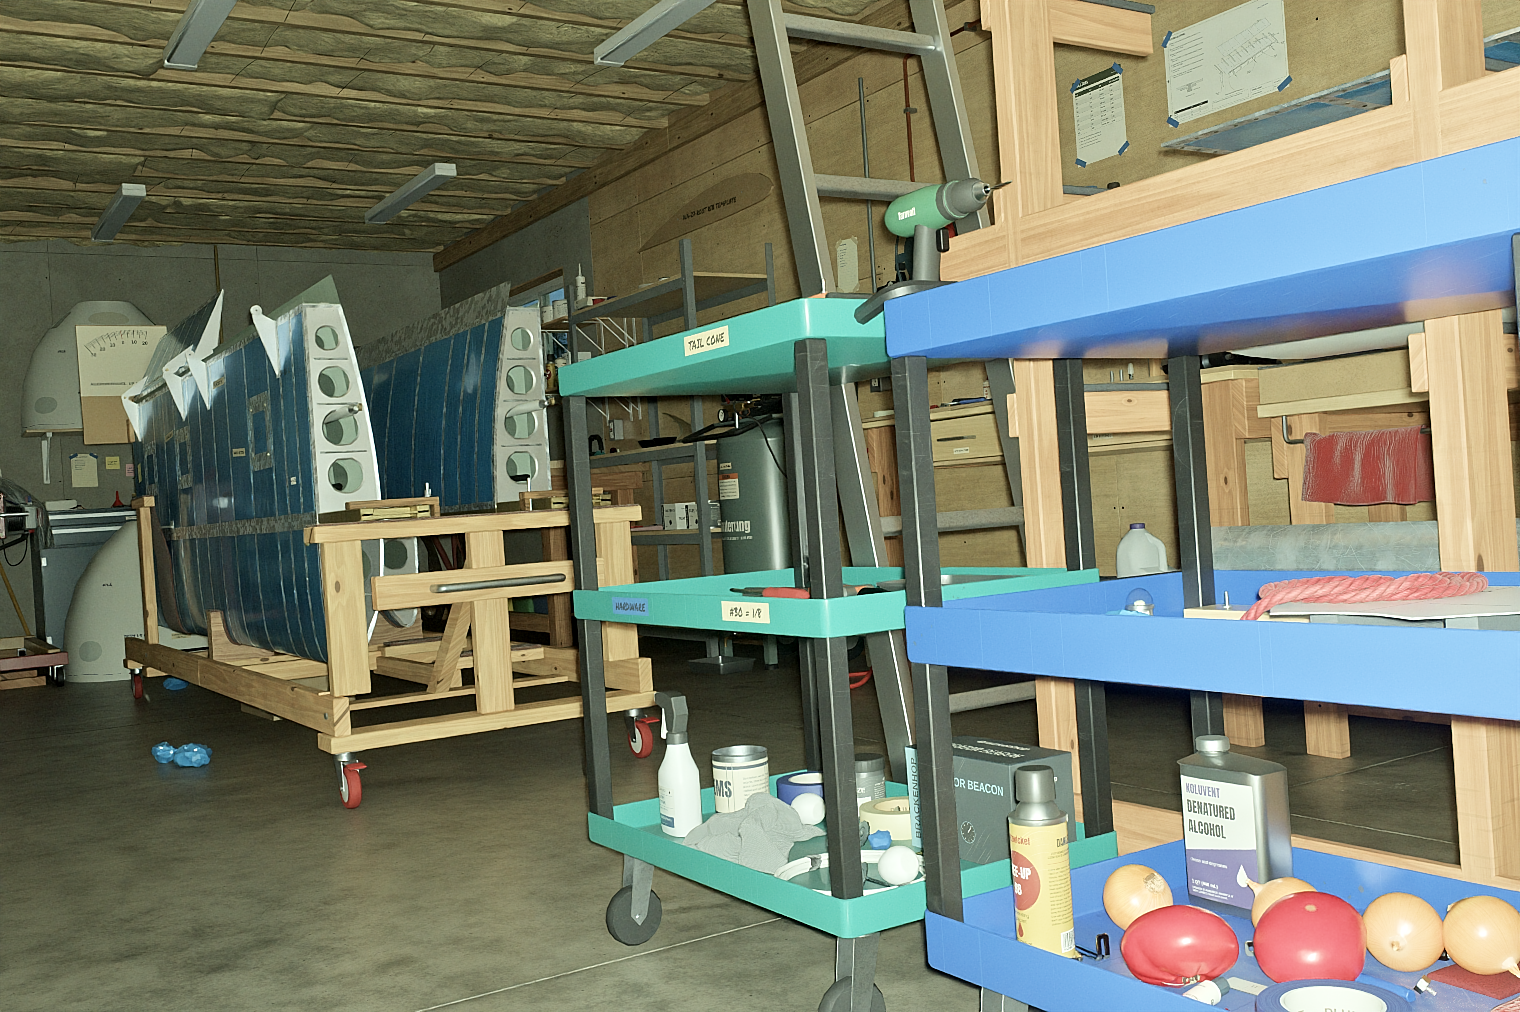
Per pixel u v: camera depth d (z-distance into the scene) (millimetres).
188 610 5250
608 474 7191
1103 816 1802
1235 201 1701
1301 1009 1195
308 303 3635
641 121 6850
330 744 3266
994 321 1326
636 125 6835
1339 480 3041
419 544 9626
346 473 3960
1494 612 1070
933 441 4239
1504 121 1420
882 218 5536
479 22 5248
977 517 2421
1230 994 1324
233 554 4496
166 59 5225
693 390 2184
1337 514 3893
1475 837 1489
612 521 3694
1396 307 1310
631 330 7389
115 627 6915
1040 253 1986
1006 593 1551
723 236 6554
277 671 4479
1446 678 963
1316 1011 1197
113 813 3445
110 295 8640
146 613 5486
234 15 5053
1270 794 1527
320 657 3779
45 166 6902
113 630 6910
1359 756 3128
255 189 7597
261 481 4117
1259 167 1669
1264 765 1551
